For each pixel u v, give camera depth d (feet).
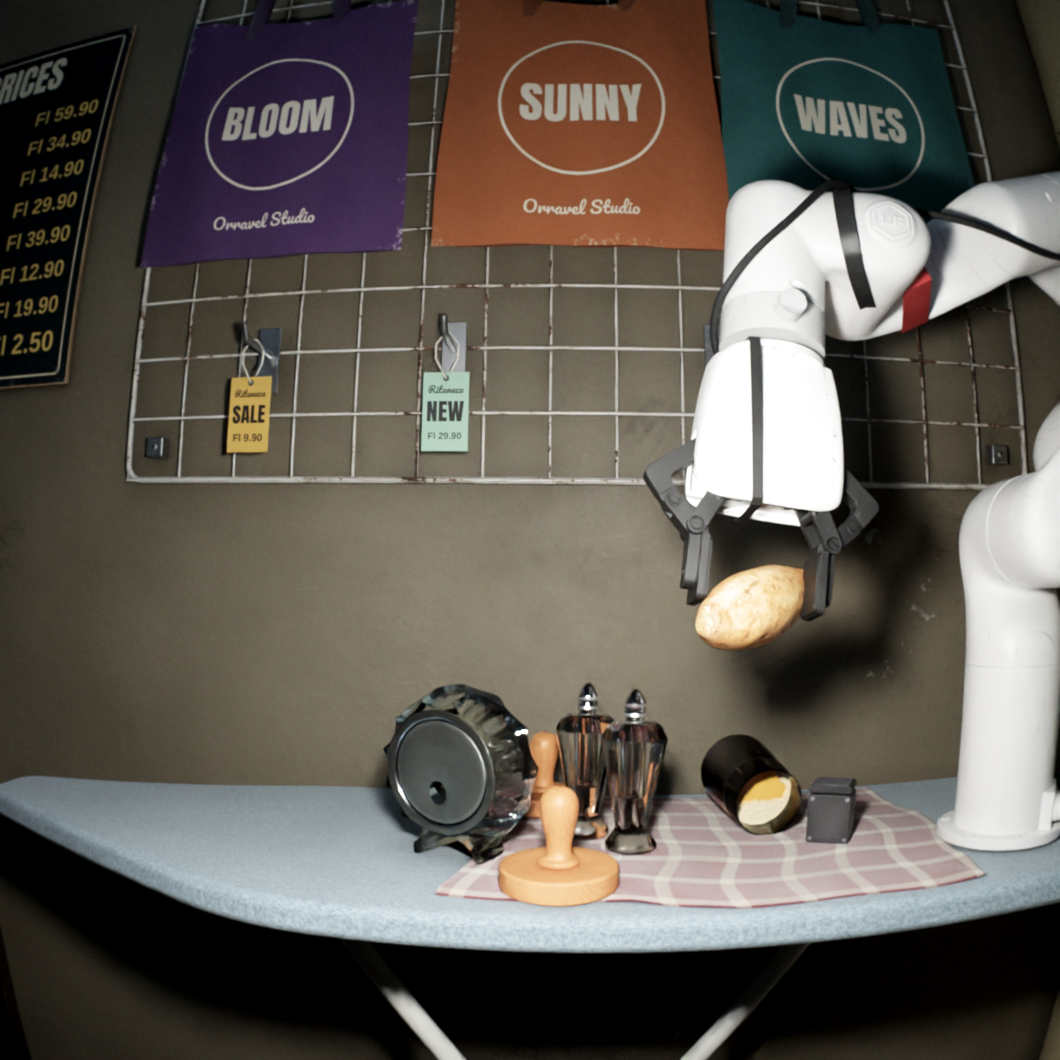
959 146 3.075
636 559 3.236
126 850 2.030
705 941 1.772
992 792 2.058
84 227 3.442
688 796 2.951
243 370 3.371
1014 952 3.006
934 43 3.129
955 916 1.740
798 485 1.763
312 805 2.715
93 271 3.452
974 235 2.051
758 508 1.794
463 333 3.253
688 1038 3.063
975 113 3.254
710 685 3.185
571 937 1.788
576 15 3.180
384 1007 3.134
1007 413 3.206
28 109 3.532
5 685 3.322
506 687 3.222
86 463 3.378
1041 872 1.766
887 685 3.148
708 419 1.801
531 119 3.126
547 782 2.789
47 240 3.450
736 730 3.166
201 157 3.179
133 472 3.309
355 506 3.303
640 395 3.285
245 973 3.170
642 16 3.163
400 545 3.283
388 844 2.339
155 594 3.317
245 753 3.247
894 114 3.071
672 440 3.265
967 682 2.213
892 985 3.032
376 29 3.218
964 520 2.307
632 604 3.224
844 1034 3.023
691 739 3.172
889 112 3.070
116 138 3.508
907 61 3.089
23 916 3.232
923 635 3.156
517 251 3.354
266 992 3.159
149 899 3.215
